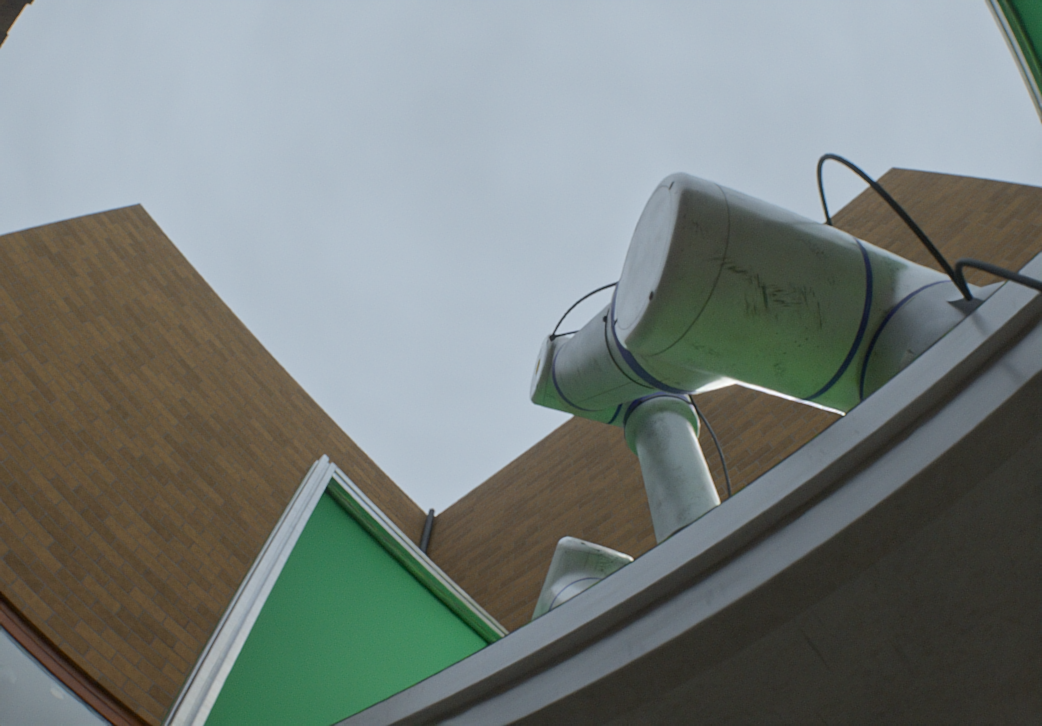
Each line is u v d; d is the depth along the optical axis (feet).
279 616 3.201
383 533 4.509
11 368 8.743
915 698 1.243
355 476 16.524
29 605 6.727
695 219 1.418
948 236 10.655
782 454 9.801
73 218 12.381
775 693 1.207
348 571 4.002
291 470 14.290
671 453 2.895
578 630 1.131
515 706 1.101
